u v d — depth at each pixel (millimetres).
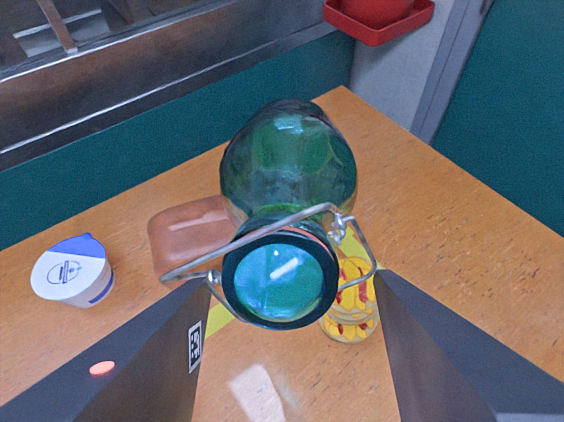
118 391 81
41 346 481
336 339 444
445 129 966
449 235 563
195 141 941
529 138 794
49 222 836
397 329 122
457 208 594
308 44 960
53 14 603
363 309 413
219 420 421
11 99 635
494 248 546
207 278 147
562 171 772
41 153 722
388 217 587
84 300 487
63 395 73
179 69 787
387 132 712
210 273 145
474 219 579
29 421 66
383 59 1023
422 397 99
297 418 420
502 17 720
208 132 948
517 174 860
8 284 538
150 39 709
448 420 82
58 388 76
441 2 805
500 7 714
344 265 452
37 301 520
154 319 111
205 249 461
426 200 606
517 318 482
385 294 138
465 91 863
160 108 816
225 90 892
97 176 832
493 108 827
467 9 757
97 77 696
